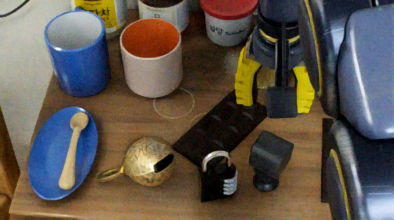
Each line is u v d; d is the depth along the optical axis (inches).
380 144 6.76
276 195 29.66
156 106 33.26
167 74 32.26
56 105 33.32
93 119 32.05
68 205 29.31
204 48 36.09
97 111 33.05
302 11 7.93
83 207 29.24
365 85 6.91
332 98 7.68
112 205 29.32
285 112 19.34
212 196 29.25
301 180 30.20
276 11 20.46
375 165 6.61
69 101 33.50
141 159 28.38
